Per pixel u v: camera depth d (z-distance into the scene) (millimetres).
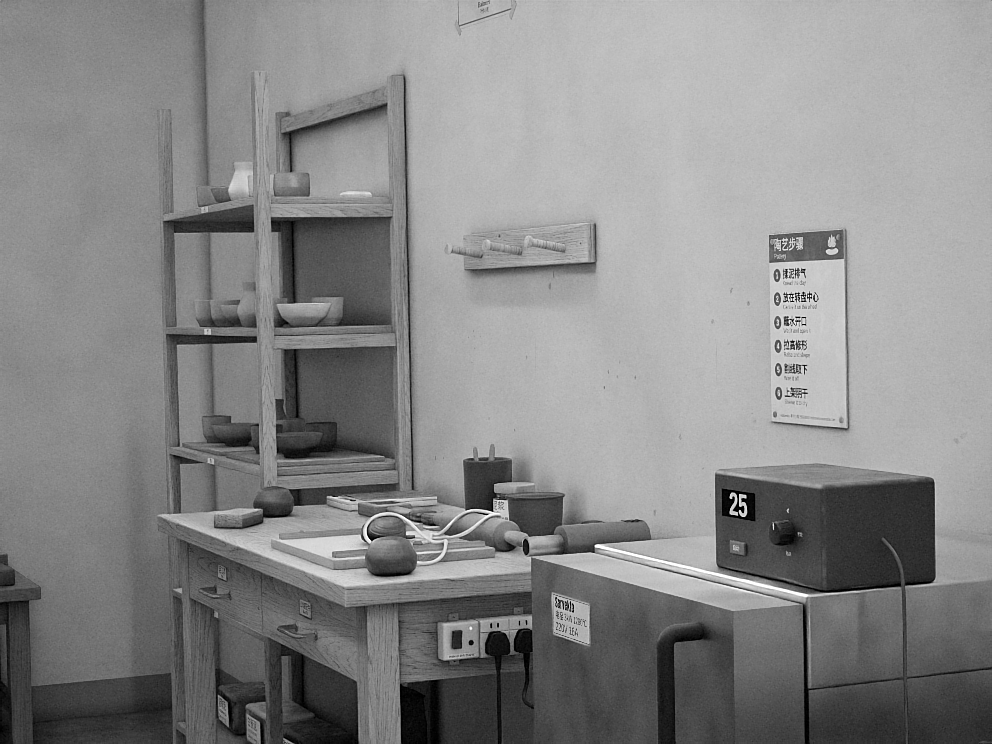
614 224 3586
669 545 2374
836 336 2926
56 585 5956
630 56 3507
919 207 2733
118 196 6004
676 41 3352
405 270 4540
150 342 6055
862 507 1988
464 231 4235
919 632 2020
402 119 4529
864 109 2848
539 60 3858
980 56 2599
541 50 3848
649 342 3476
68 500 5965
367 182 4784
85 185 5963
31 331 5908
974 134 2616
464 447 4273
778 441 3092
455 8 4241
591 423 3698
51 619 5952
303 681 5380
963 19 2630
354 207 4493
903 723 2014
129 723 5892
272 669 4433
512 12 3966
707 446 3299
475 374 4204
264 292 4405
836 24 2907
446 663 3252
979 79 2603
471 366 4223
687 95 3323
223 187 4961
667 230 3402
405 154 4543
